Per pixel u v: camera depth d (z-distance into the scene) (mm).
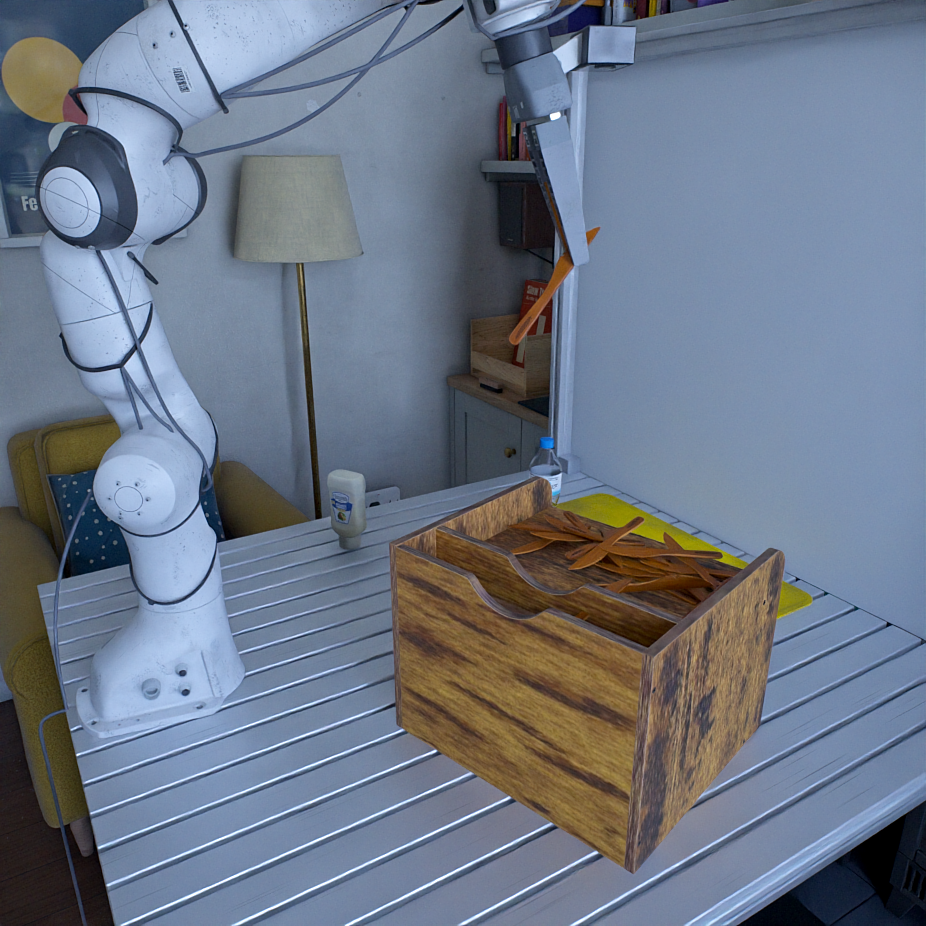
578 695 823
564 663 825
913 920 1710
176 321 2374
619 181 1615
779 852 865
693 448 1578
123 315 931
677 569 984
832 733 1041
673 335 1568
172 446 966
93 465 2101
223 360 2480
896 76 1118
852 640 1247
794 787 953
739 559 1481
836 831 894
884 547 1268
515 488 1123
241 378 2526
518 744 907
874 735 1037
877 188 1170
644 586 947
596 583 980
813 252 1277
